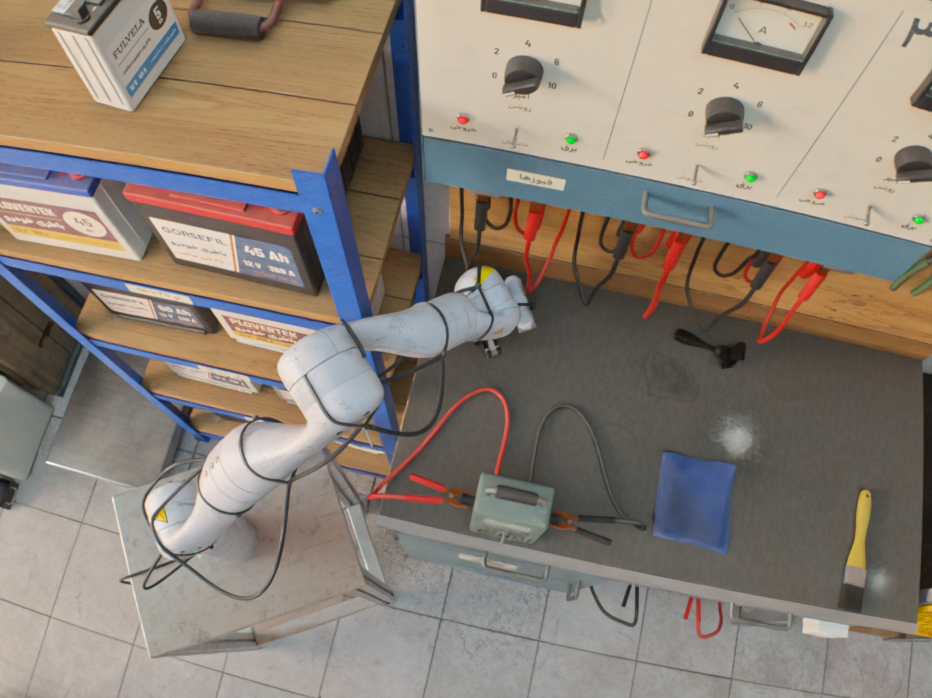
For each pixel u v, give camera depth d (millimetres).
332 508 1339
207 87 760
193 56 778
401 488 1285
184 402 1769
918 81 572
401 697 1926
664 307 1410
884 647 1949
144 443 2105
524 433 1320
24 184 897
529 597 2023
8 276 1170
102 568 2048
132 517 1332
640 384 1353
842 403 1337
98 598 2017
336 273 874
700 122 699
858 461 1295
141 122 745
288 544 1315
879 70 575
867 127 641
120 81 707
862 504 1250
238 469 867
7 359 1940
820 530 1250
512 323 1007
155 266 1065
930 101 574
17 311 1957
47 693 1914
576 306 1412
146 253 1073
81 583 2032
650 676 1940
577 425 1325
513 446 1312
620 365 1367
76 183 889
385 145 1141
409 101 1049
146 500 1031
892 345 1344
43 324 2080
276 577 1293
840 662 1938
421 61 712
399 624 1997
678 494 1266
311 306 1039
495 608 2012
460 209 1213
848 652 1948
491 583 2037
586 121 740
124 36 684
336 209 747
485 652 1969
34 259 1086
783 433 1316
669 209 846
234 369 1400
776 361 1369
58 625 1986
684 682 1931
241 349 1404
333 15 797
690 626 1987
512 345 1383
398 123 1104
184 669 1948
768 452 1303
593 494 1279
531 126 768
